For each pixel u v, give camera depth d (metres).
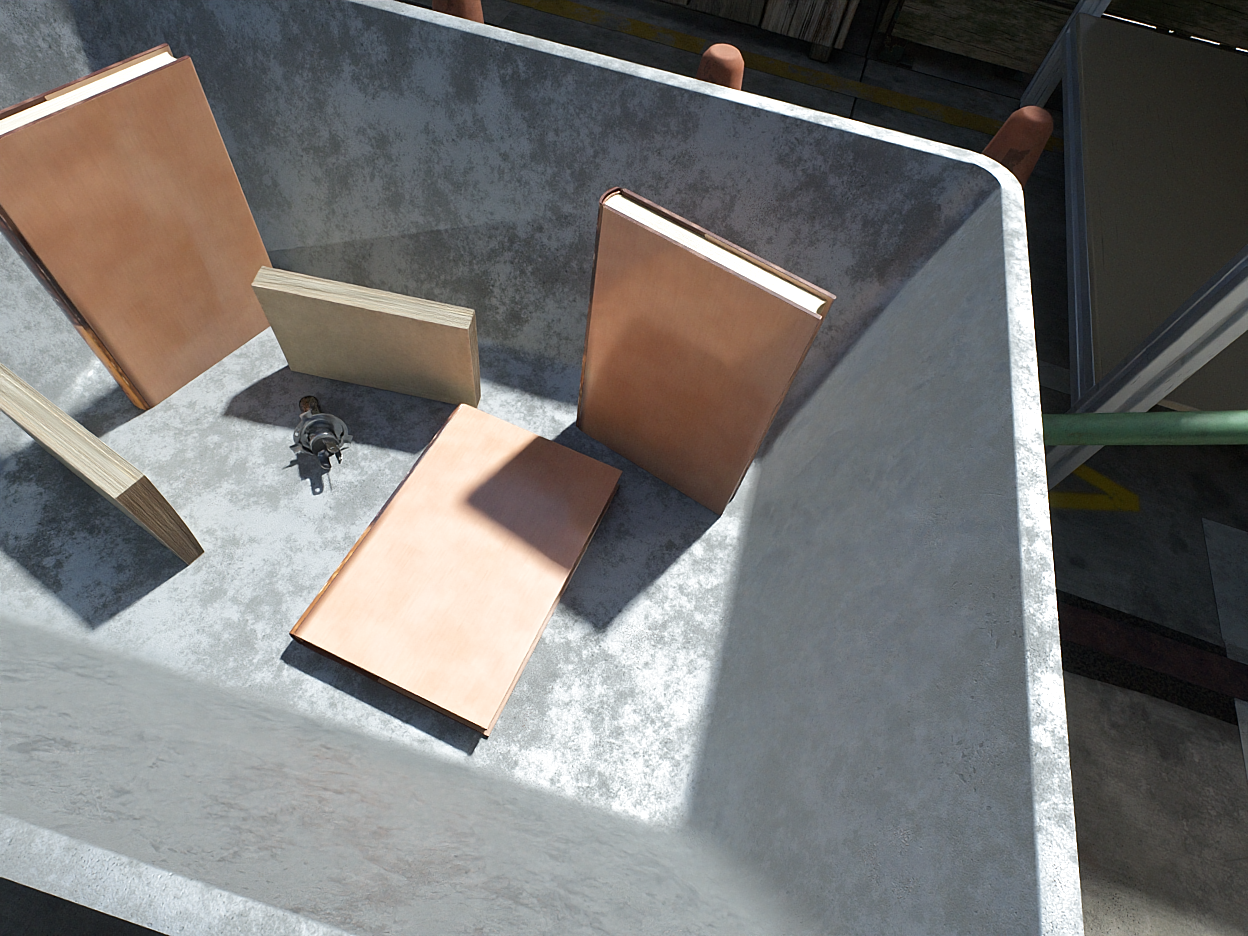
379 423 0.610
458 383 0.601
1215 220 1.142
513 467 0.571
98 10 0.572
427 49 0.536
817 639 0.434
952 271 0.494
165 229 0.517
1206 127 1.307
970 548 0.357
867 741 0.358
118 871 0.224
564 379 0.660
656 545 0.576
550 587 0.518
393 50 0.541
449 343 0.556
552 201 0.582
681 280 0.436
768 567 0.530
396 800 0.362
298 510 0.557
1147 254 1.072
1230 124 1.322
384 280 0.659
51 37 0.557
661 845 0.431
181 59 0.465
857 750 0.361
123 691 0.405
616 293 0.478
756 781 0.422
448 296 0.654
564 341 0.655
